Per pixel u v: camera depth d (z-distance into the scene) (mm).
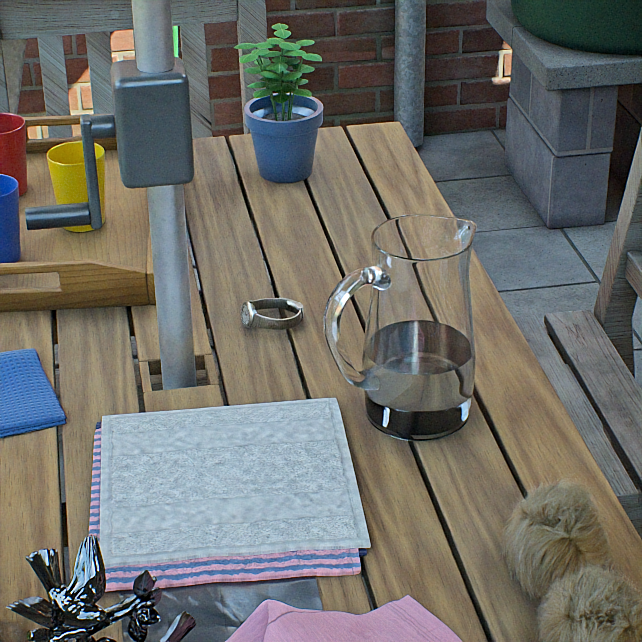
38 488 1481
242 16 2469
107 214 1990
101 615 1192
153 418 1571
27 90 3815
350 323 1752
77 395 1626
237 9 2476
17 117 2032
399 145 2196
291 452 1511
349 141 2245
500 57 4004
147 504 1439
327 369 1665
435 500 1467
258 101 2098
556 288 3324
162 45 1456
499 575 1357
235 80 3900
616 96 3429
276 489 1457
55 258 1884
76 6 2415
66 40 3766
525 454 1519
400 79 3875
